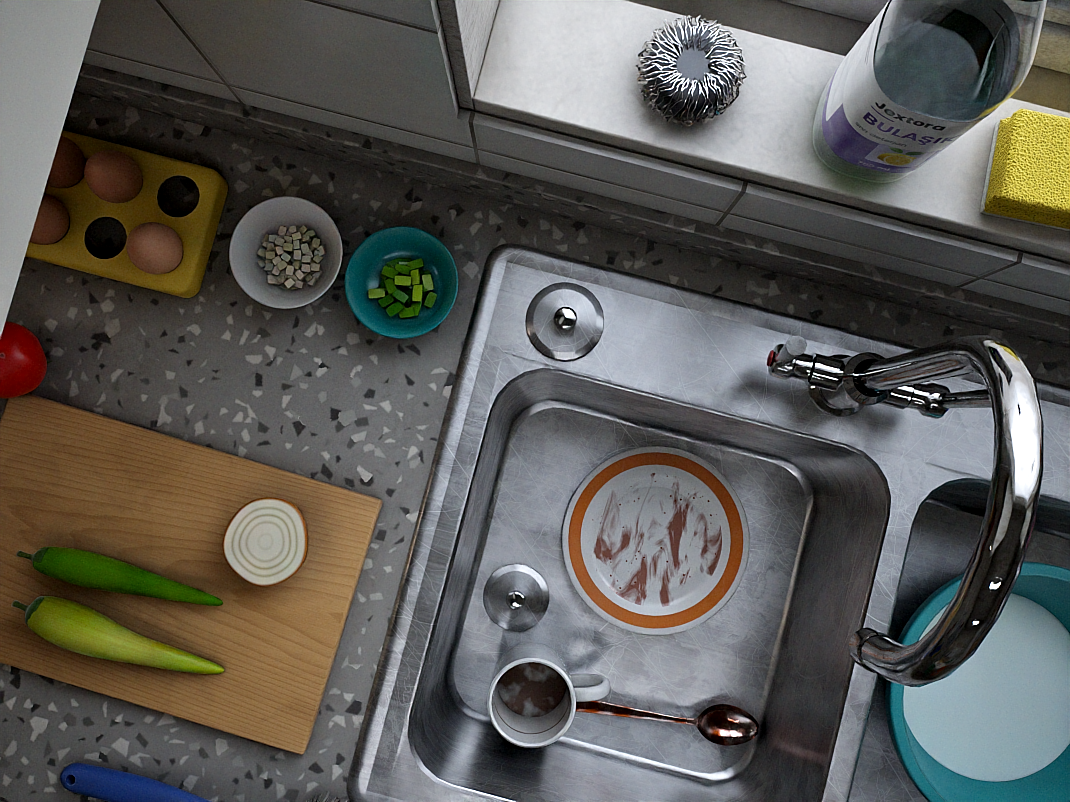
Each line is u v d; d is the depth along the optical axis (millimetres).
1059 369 847
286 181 859
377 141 800
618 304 849
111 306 852
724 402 844
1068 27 633
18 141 280
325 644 818
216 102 802
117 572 799
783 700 956
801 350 710
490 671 1000
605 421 1015
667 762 994
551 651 971
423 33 565
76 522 825
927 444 841
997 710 980
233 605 820
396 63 623
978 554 490
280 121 801
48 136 294
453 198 857
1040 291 746
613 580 996
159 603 821
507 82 680
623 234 855
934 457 840
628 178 733
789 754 908
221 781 827
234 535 790
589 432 1015
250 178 859
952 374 608
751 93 679
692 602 989
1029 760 977
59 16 284
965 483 863
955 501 994
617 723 996
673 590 998
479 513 939
